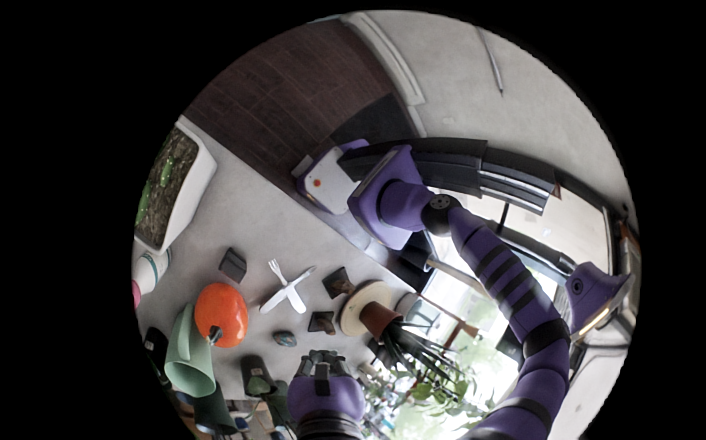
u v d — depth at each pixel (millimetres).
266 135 460
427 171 451
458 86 513
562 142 298
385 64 499
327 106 588
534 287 163
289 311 339
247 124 328
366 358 828
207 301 117
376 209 416
